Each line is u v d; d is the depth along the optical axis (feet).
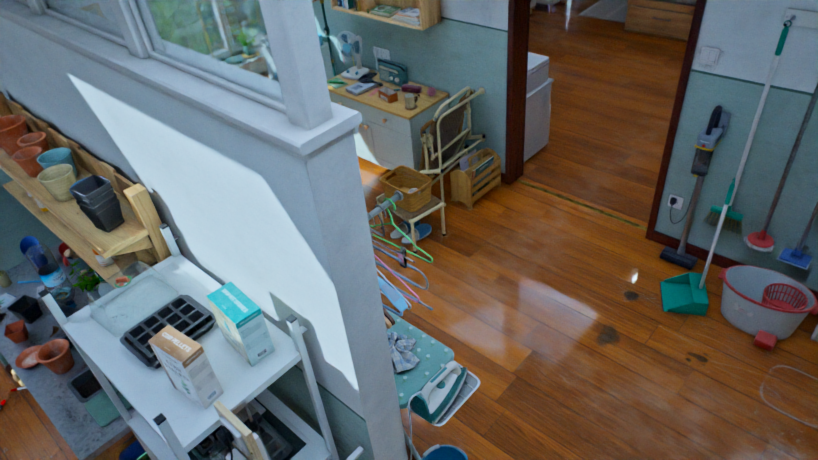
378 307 4.843
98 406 7.207
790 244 10.807
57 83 6.534
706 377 9.997
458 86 14.352
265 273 5.203
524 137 14.500
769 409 9.446
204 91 4.210
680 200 11.822
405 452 6.252
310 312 4.951
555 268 12.370
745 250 11.465
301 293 4.865
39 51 6.352
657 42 20.813
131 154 6.060
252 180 4.354
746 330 10.619
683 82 10.535
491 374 10.417
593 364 10.395
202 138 4.582
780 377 9.882
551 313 11.405
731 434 9.169
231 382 5.040
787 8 8.959
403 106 14.333
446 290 12.146
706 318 10.984
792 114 9.661
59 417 7.171
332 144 3.745
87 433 6.955
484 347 10.901
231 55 21.665
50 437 10.235
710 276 11.806
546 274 12.254
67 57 5.809
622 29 22.011
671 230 12.360
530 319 11.334
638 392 9.880
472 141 15.013
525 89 13.669
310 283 4.624
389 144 15.025
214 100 4.078
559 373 10.309
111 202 6.119
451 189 14.365
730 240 11.568
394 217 14.245
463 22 13.235
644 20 21.105
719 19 9.659
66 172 6.869
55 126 7.653
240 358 5.238
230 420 4.473
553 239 13.097
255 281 5.499
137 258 7.279
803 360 10.103
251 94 3.993
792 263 10.496
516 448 9.284
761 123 10.053
